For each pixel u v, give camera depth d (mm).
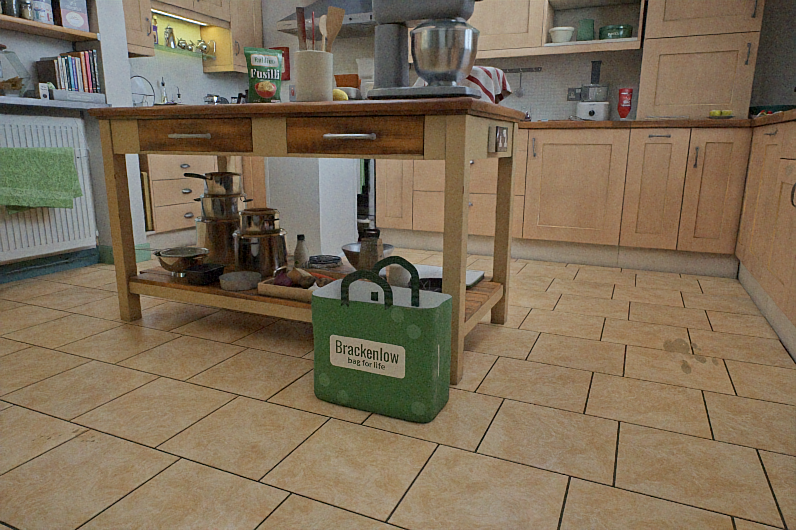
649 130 3166
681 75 3257
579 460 1339
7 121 2795
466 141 1585
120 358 1949
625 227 3324
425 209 3847
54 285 2928
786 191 2191
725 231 3108
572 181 3405
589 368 1889
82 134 3170
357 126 1713
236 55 4486
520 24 3596
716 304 2660
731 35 3112
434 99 1567
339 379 1584
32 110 3024
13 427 1478
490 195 3633
